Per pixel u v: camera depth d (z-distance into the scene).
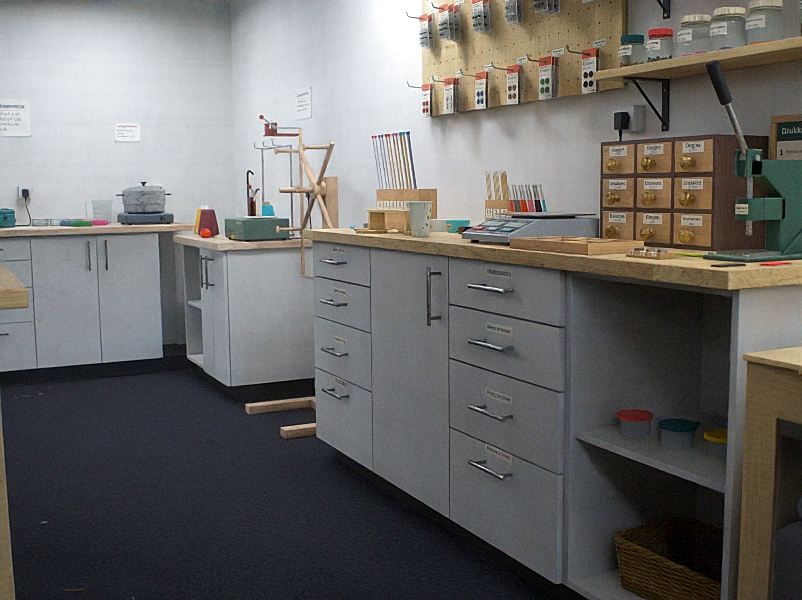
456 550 2.726
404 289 2.897
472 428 2.576
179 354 5.538
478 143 3.389
